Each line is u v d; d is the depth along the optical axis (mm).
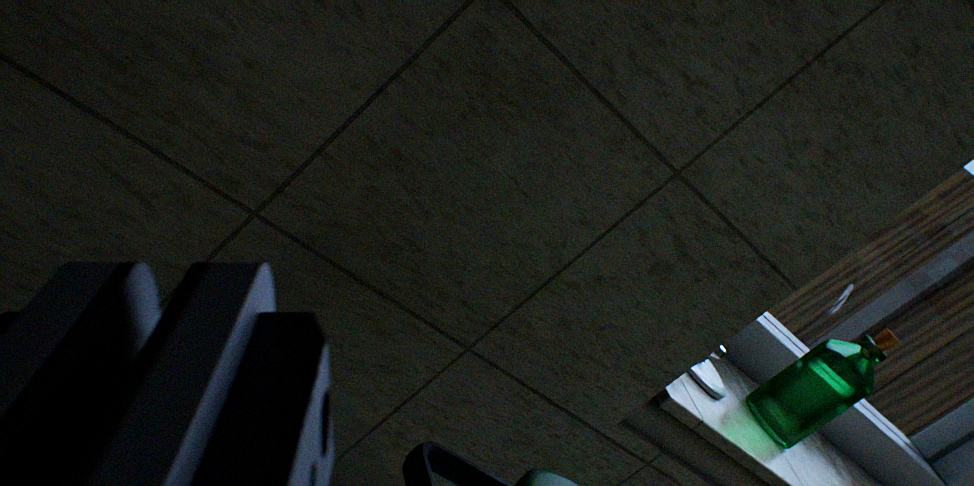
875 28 465
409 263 487
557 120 454
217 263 92
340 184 447
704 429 636
